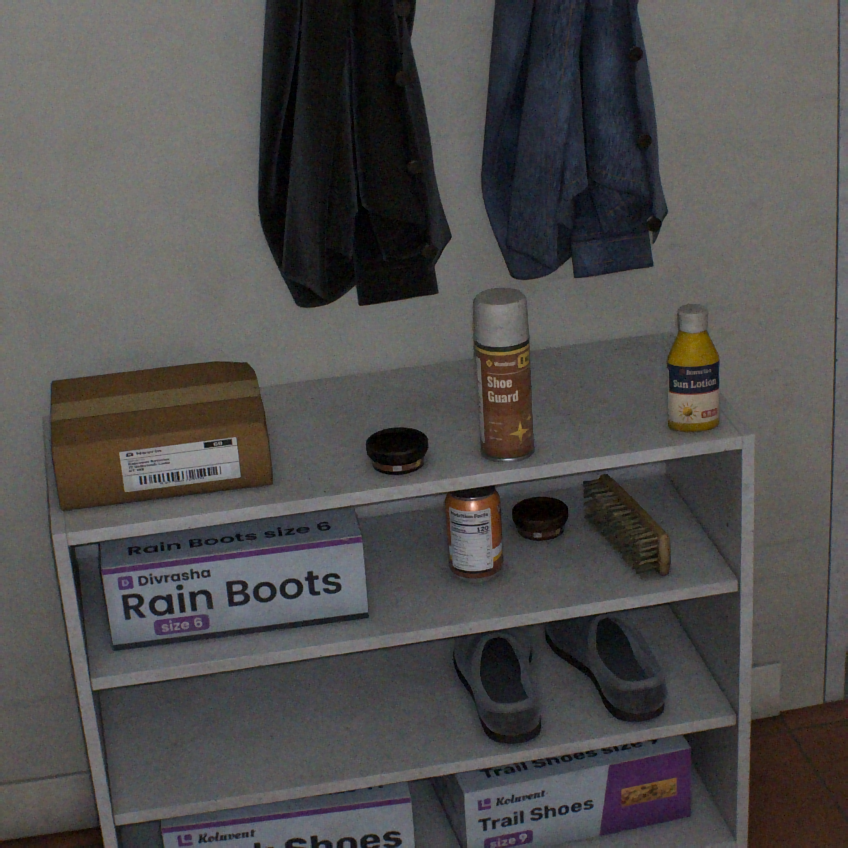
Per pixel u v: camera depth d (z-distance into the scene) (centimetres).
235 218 249.1
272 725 257.5
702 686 259.7
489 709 249.4
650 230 241.6
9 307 247.9
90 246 246.8
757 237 264.1
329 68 225.8
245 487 232.0
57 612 265.9
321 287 235.2
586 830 263.0
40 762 274.6
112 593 235.5
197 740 255.3
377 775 246.5
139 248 248.2
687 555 251.5
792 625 289.9
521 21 230.5
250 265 252.0
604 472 269.9
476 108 249.6
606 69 233.3
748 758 256.0
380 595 247.2
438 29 244.6
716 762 265.7
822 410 276.5
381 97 229.3
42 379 252.5
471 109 249.5
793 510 282.1
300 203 234.7
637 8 248.4
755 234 263.9
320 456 238.5
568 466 233.8
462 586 248.0
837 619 291.2
